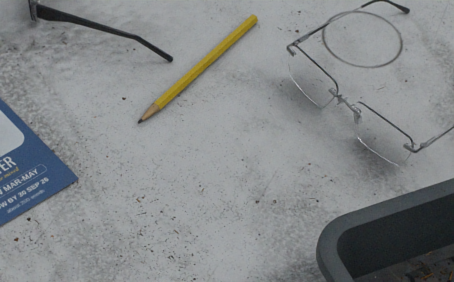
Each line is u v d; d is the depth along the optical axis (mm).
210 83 825
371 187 772
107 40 846
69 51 835
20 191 743
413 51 865
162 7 875
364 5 857
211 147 784
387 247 712
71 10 865
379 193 769
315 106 818
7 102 797
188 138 788
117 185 756
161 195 753
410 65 855
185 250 725
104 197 748
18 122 783
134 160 771
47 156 765
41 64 824
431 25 886
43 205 740
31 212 735
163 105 801
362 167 783
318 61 849
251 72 836
